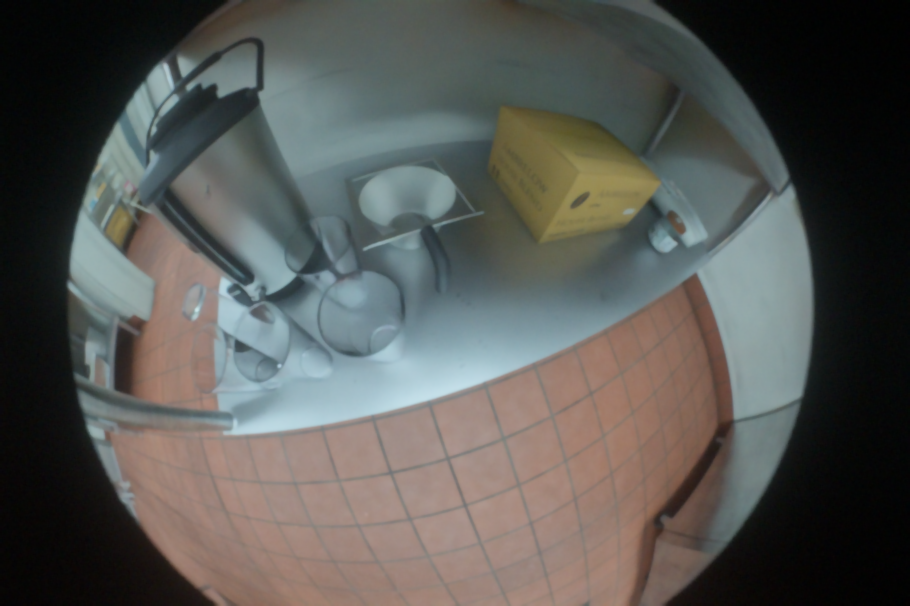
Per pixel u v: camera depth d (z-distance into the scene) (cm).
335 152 51.6
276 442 47.6
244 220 20.5
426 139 57.6
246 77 18.5
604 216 39.6
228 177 15.1
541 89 44.5
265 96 26.6
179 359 52.0
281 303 36.4
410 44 28.1
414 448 50.7
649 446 47.9
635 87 35.4
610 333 63.8
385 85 37.8
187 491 28.7
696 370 57.6
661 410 52.6
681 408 51.9
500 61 35.4
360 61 29.3
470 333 35.7
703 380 55.5
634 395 55.6
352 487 45.2
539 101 49.0
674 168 56.7
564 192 30.6
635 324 65.3
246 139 14.6
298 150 45.7
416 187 40.5
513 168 40.9
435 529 41.5
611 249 44.3
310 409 30.0
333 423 51.8
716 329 54.8
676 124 40.6
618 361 60.1
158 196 8.2
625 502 40.4
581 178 27.1
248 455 44.3
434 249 29.8
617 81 35.7
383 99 41.6
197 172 11.1
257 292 29.4
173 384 47.3
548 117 33.9
